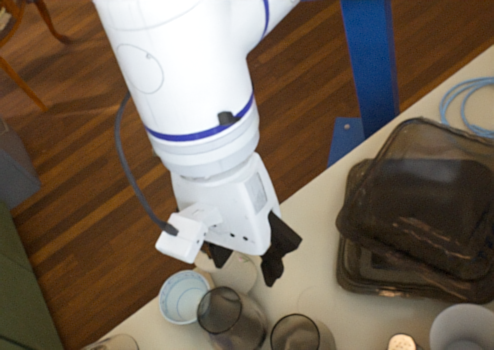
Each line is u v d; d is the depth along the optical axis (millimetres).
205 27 384
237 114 439
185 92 406
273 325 820
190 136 432
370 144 941
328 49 2313
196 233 481
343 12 1278
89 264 2078
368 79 1461
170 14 367
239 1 414
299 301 828
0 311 1565
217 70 406
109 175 2292
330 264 845
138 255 2036
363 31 1315
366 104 1556
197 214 499
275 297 843
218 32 394
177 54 386
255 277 852
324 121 2117
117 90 2563
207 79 405
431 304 770
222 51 403
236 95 431
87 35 2863
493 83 935
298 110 2184
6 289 1697
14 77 2499
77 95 2628
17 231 2274
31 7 3166
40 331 1720
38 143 2526
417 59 2147
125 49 393
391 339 665
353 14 1276
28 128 2602
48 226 2239
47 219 2261
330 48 2313
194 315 854
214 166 458
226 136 441
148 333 872
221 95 419
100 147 2395
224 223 527
